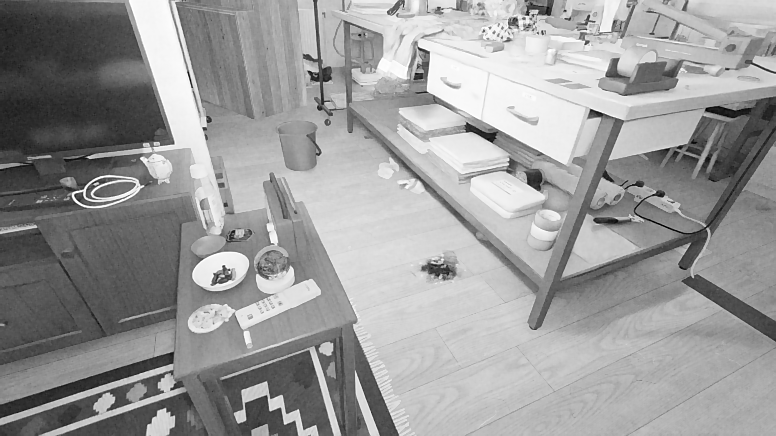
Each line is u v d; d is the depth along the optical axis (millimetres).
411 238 1879
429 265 1708
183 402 1133
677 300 1572
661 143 1160
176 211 1131
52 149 1112
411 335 1374
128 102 1127
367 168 2538
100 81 1073
